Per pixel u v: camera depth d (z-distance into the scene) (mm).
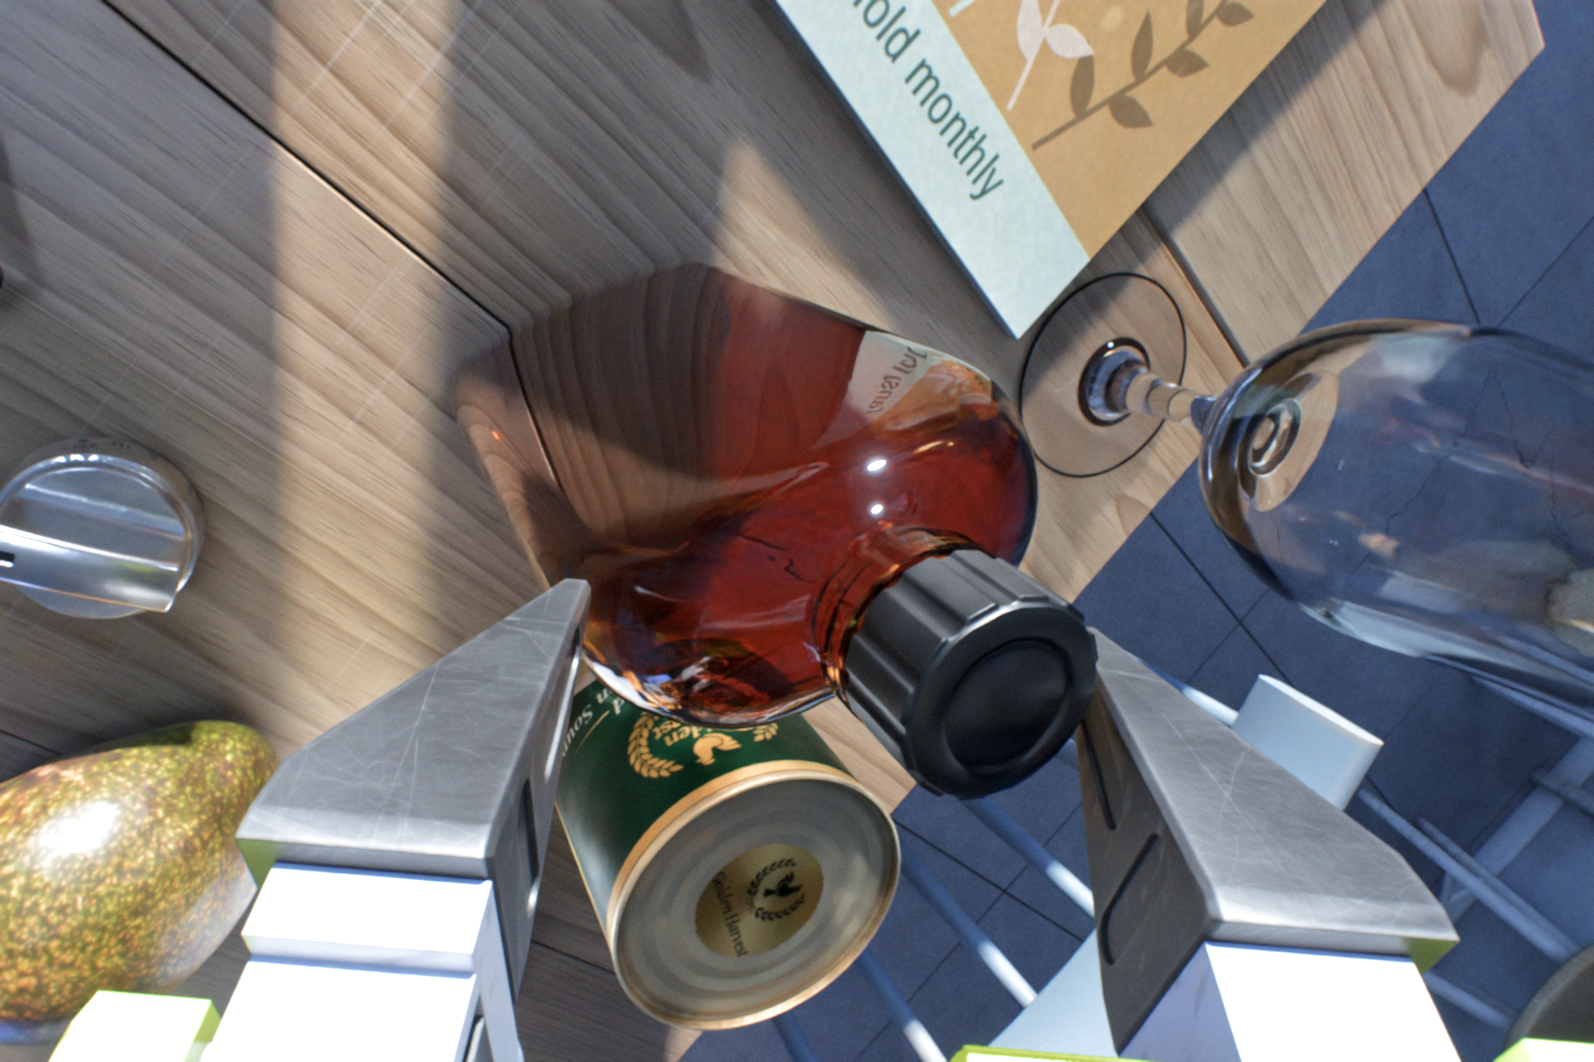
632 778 258
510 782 113
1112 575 1516
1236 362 418
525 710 125
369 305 280
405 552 312
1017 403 382
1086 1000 547
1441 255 1522
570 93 279
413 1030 97
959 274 350
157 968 258
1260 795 124
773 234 318
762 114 302
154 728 303
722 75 293
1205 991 106
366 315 281
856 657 140
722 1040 1585
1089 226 356
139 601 252
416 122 267
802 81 303
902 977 1701
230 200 258
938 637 128
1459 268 1549
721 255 314
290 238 266
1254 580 1652
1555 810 2310
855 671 140
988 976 1797
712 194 305
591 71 279
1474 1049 2193
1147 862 124
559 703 142
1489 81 411
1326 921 106
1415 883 112
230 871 275
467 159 275
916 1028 594
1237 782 126
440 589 321
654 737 265
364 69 258
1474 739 2149
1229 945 107
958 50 312
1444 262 1531
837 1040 1699
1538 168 1530
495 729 121
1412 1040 101
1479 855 2362
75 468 251
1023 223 345
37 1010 241
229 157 254
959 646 128
